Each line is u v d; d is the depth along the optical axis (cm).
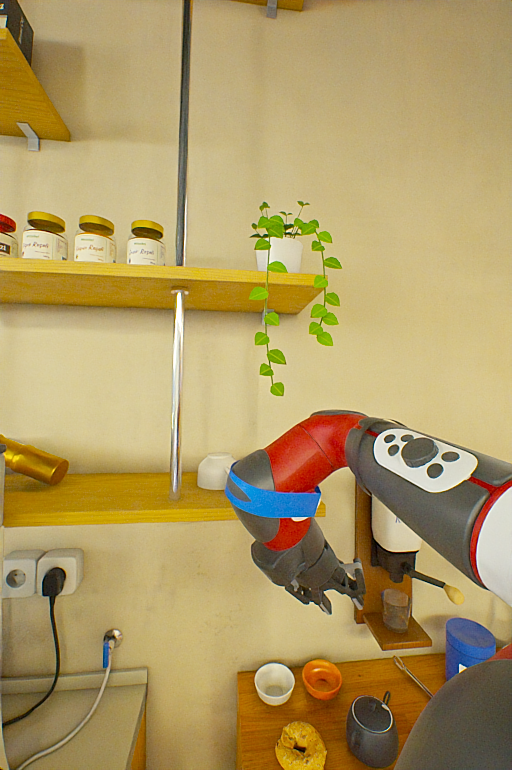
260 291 53.6
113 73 82.0
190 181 83.7
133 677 77.5
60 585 71.2
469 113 94.3
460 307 92.2
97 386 79.5
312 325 54.2
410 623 80.5
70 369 78.8
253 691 76.4
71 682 75.8
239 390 83.8
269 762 61.8
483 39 95.6
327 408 86.5
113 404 79.8
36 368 77.8
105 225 64.1
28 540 76.6
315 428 46.1
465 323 92.3
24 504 57.8
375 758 60.0
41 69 79.8
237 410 83.6
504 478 23.8
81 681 76.1
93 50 81.5
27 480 71.9
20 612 75.9
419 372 90.1
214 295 68.7
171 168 83.1
